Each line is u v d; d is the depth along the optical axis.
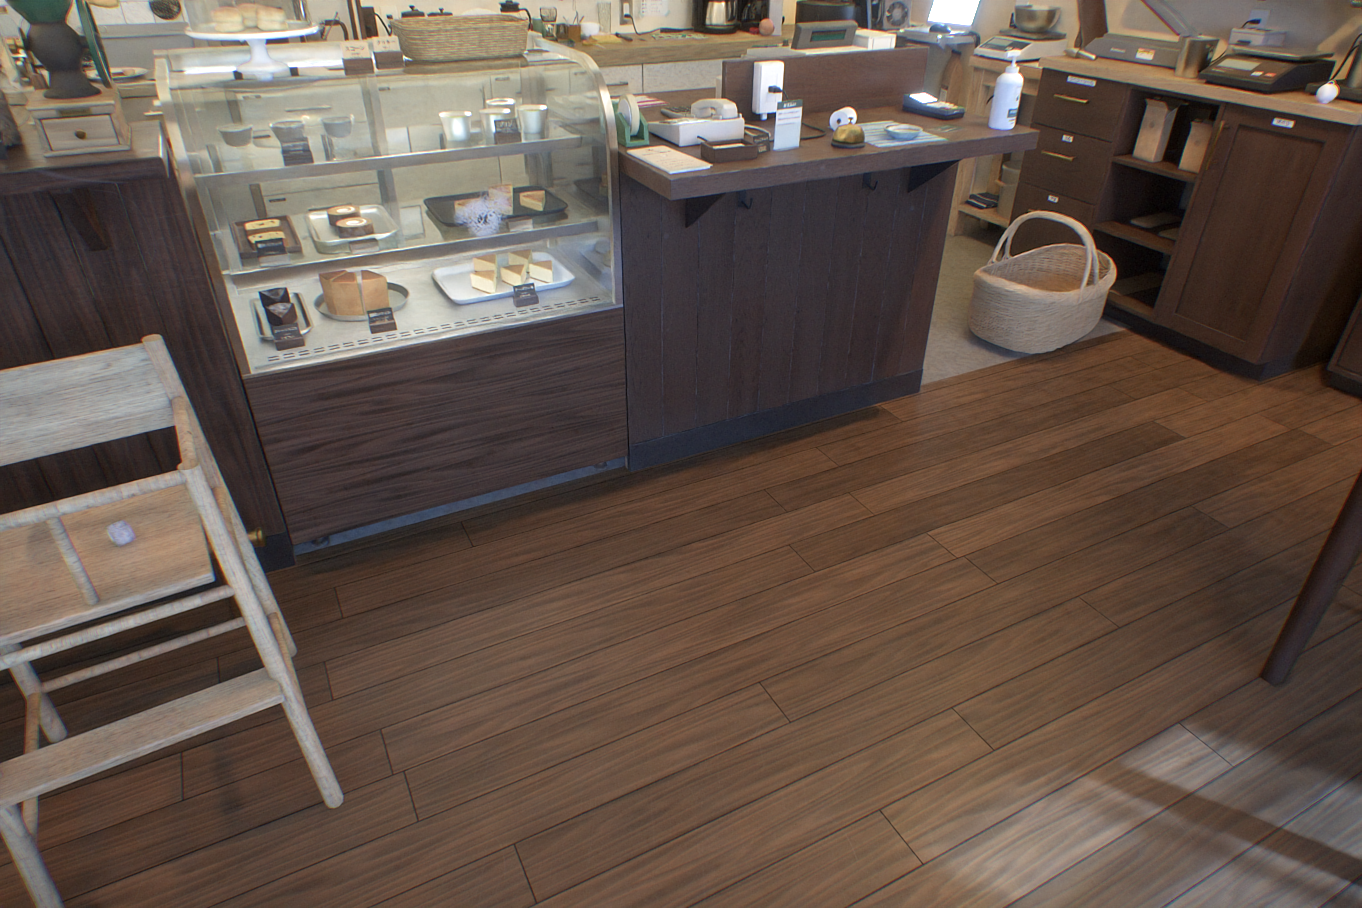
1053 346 3.125
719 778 1.610
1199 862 1.475
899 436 2.660
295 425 1.944
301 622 1.950
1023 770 1.630
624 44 3.846
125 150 1.395
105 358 1.335
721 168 1.875
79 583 1.219
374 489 2.117
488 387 2.127
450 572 2.100
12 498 1.743
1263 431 2.704
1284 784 1.609
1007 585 2.077
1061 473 2.493
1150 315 3.228
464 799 1.568
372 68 1.855
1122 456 2.573
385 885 1.429
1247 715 1.747
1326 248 2.758
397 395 2.024
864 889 1.430
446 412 2.106
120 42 3.060
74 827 1.514
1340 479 2.478
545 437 2.279
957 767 1.635
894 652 1.887
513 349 2.108
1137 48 3.195
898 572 2.114
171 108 1.613
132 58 3.104
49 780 1.241
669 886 1.431
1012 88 2.172
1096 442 2.640
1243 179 2.811
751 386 2.542
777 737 1.691
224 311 1.760
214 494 1.525
